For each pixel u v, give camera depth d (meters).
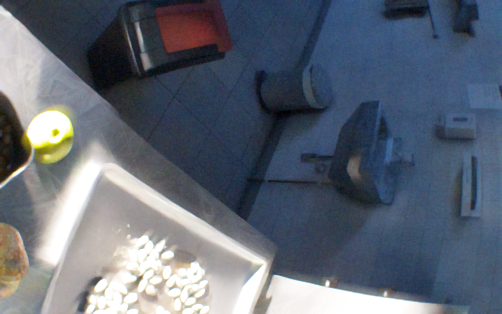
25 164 0.202
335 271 1.347
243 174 1.942
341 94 1.959
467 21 1.490
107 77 1.069
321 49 2.376
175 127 1.535
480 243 0.982
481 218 1.032
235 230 0.552
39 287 0.287
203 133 1.680
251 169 2.000
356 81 1.945
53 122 0.285
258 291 0.610
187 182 0.467
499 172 1.058
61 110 0.313
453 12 1.728
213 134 1.737
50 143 0.282
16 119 0.202
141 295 0.400
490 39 1.404
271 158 1.998
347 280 1.289
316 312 0.565
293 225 1.624
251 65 1.974
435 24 1.784
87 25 1.113
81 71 1.128
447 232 1.118
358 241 1.365
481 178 1.117
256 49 2.010
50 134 0.281
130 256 0.384
